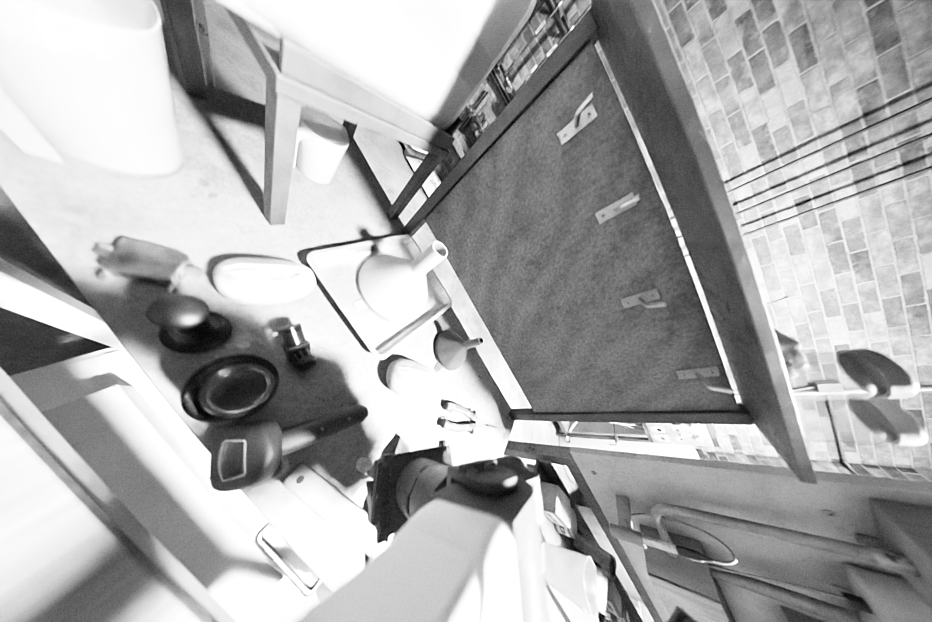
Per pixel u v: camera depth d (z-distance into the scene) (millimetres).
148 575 160
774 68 1077
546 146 339
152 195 254
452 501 107
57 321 319
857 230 1143
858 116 1004
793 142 1143
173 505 439
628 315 379
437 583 63
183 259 241
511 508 99
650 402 422
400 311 454
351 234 468
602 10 224
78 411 395
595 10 238
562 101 304
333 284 397
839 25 935
